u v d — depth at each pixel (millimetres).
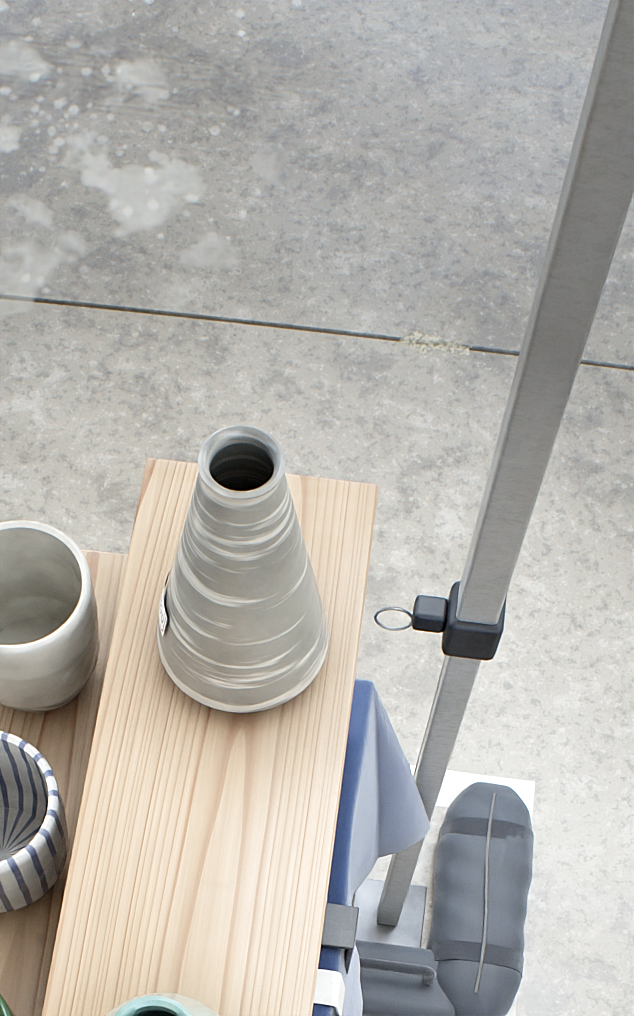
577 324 694
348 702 630
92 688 728
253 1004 591
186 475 665
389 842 1174
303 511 659
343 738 625
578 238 643
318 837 612
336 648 638
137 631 641
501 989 1519
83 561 652
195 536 536
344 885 879
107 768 622
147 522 658
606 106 573
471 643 989
